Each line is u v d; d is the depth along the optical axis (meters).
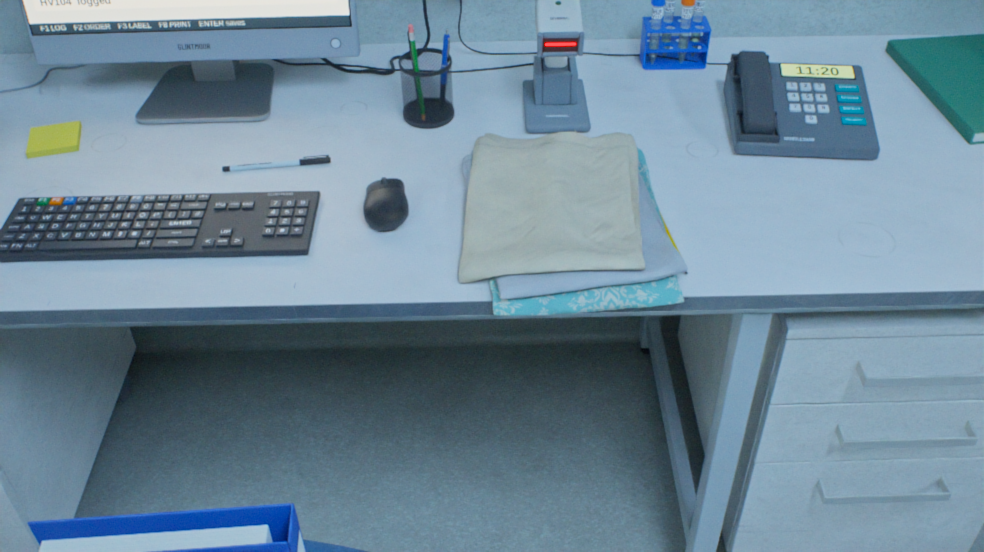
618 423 2.011
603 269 1.186
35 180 1.413
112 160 1.449
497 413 2.037
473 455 1.953
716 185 1.378
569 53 1.412
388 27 1.700
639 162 1.405
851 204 1.340
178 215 1.315
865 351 1.328
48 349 1.660
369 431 2.004
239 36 1.485
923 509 1.571
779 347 1.347
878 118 1.509
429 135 1.488
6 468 1.504
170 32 1.479
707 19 1.699
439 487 1.894
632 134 1.482
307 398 2.076
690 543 1.633
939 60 1.605
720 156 1.434
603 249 1.223
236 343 2.194
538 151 1.394
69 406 1.738
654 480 1.899
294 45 1.495
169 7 1.455
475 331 2.186
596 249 1.222
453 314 1.213
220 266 1.256
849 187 1.370
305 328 2.172
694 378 1.914
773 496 1.540
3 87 1.625
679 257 1.204
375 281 1.229
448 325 2.173
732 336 1.319
